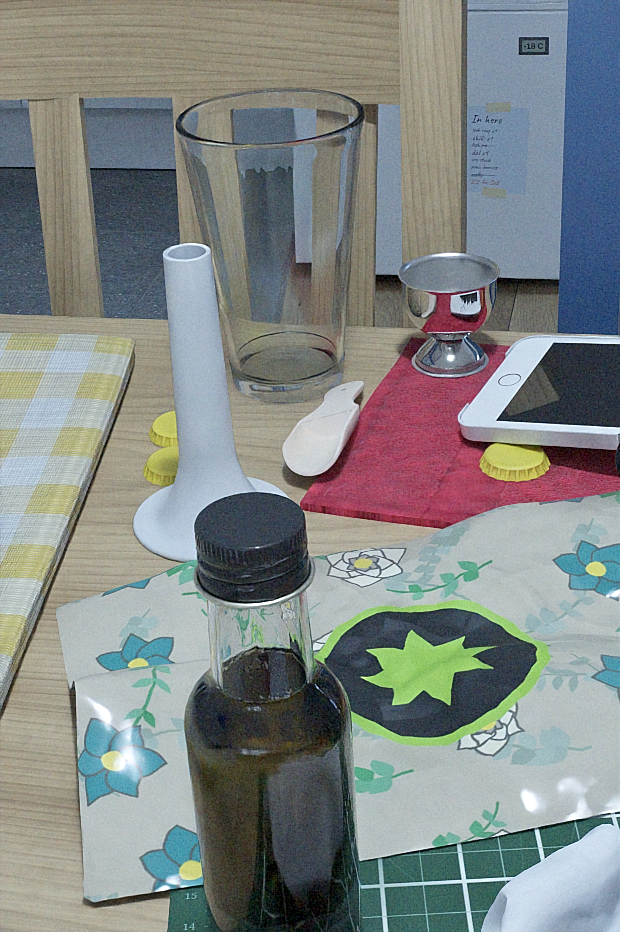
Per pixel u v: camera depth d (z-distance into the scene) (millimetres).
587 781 514
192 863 494
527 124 2565
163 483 711
